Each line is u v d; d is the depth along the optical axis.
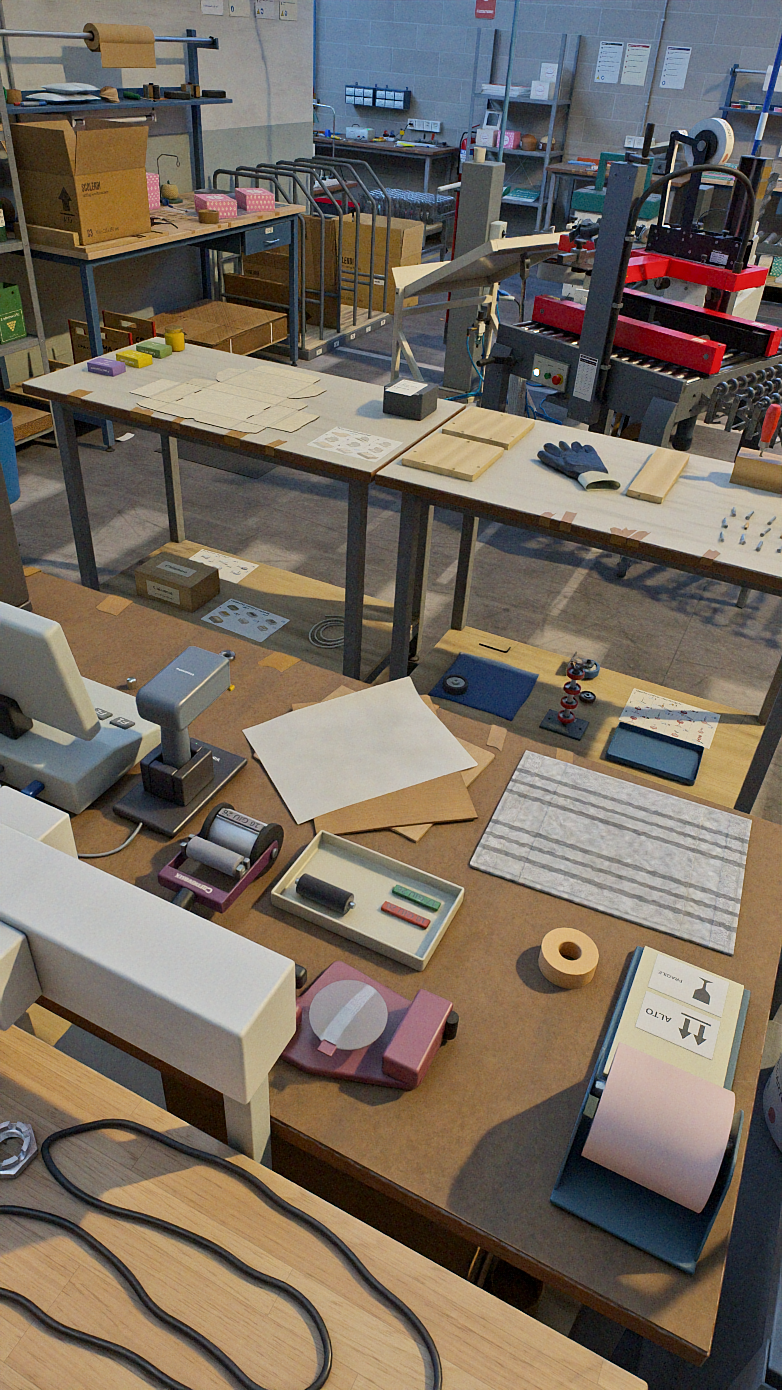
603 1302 0.760
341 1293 0.748
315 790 1.226
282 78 5.797
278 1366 0.705
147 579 2.943
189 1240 0.770
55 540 3.649
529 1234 0.794
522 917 1.080
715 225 8.238
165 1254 0.764
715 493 2.202
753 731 2.596
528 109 8.431
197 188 5.344
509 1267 1.427
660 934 1.071
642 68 7.875
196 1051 0.725
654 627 3.377
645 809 1.239
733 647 3.296
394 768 1.270
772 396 3.280
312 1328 0.727
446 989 0.992
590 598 3.525
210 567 2.989
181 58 4.973
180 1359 0.705
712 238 3.327
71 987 0.769
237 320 5.319
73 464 2.706
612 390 3.470
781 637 3.373
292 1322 0.730
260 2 5.393
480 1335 0.730
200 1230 0.781
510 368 3.789
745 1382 0.760
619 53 7.894
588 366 3.439
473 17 8.248
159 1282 0.747
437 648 2.848
